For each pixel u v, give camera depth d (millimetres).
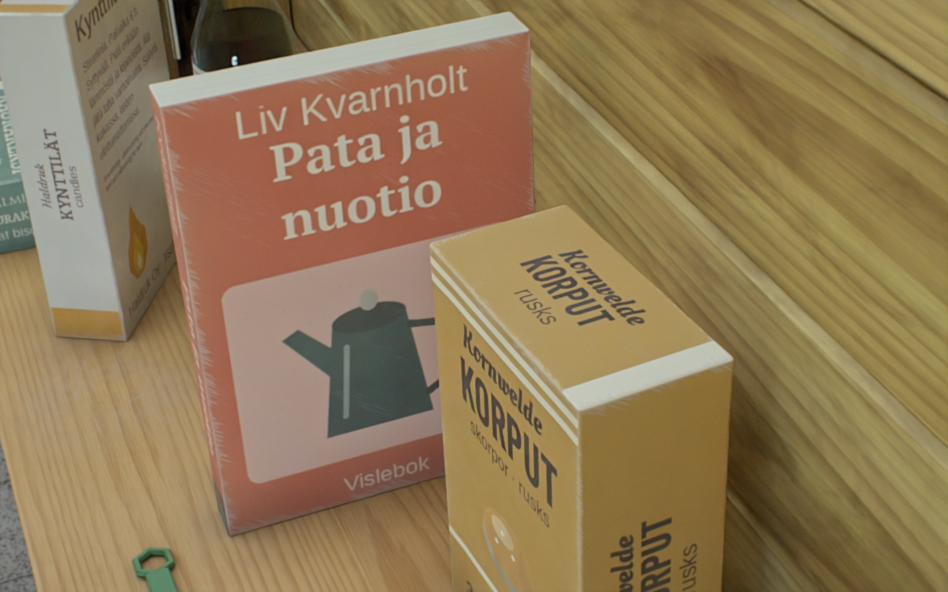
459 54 748
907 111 546
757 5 624
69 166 928
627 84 756
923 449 586
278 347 790
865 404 618
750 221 672
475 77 757
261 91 721
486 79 760
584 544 625
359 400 824
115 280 967
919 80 545
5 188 1060
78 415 930
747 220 674
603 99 786
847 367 626
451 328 695
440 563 813
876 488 625
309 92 729
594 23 775
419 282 802
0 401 945
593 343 623
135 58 976
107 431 916
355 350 808
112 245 959
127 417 926
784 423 685
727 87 663
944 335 556
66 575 818
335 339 800
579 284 658
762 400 700
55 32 883
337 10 1224
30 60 895
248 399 799
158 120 720
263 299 774
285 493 835
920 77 534
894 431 602
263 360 791
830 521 667
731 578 776
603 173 808
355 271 785
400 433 844
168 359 972
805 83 604
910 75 548
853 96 575
